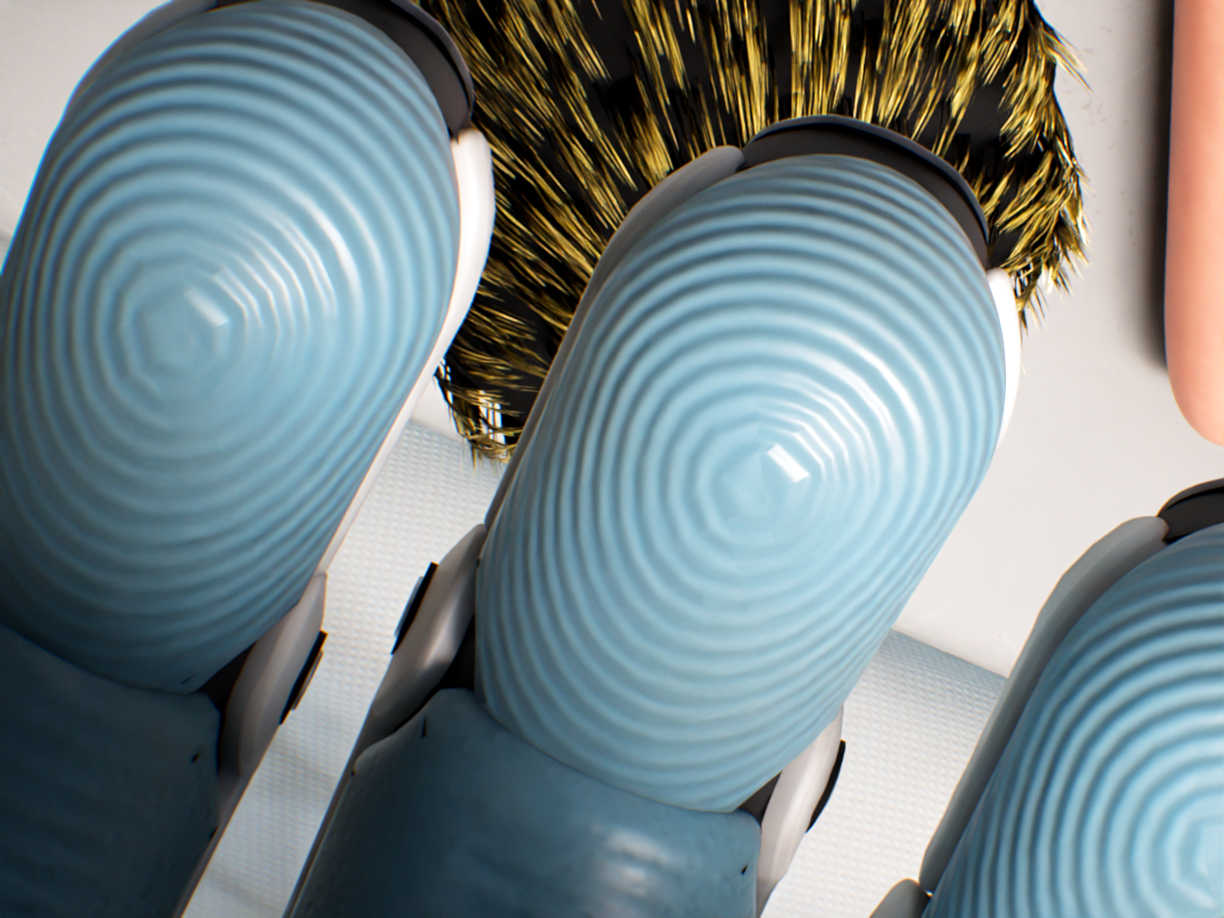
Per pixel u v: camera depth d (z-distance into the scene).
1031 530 0.342
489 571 0.084
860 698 0.435
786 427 0.074
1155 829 0.075
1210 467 0.341
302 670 0.083
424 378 0.075
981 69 0.189
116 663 0.076
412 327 0.070
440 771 0.085
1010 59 0.192
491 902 0.084
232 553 0.074
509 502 0.083
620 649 0.081
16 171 0.292
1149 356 0.331
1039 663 0.081
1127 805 0.075
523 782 0.084
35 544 0.074
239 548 0.074
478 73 0.178
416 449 0.443
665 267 0.076
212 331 0.067
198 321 0.067
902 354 0.075
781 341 0.074
